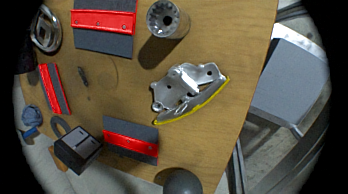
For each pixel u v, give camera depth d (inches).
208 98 6.17
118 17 6.03
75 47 7.67
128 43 6.47
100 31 6.63
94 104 8.86
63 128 10.55
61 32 7.37
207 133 7.24
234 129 6.72
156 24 4.63
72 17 6.69
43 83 9.68
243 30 5.12
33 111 10.91
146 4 5.76
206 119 6.96
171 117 7.07
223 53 5.64
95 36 6.83
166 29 4.66
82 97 8.97
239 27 5.12
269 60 26.55
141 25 6.16
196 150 7.85
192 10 5.37
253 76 5.62
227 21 5.16
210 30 5.46
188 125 7.39
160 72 6.74
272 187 8.66
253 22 4.91
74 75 8.46
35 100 11.21
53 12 6.79
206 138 7.37
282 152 42.78
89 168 18.01
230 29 5.24
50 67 8.66
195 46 5.85
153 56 6.54
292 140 40.35
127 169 10.46
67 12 6.98
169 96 6.74
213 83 5.83
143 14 5.95
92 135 10.15
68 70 8.47
